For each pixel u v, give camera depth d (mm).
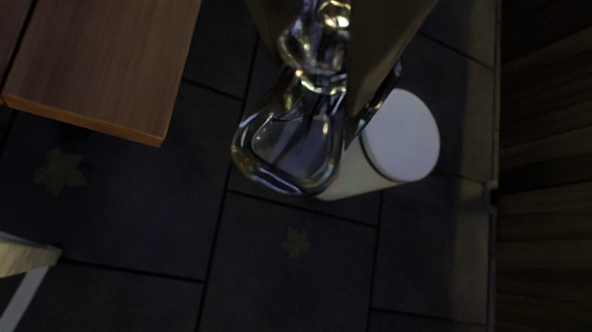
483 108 1968
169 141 1269
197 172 1291
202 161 1304
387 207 1601
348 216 1514
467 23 2030
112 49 319
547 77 1748
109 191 1166
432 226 1689
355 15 102
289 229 1396
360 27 104
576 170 1538
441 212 1725
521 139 1785
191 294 1216
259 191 1373
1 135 1073
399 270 1574
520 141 1786
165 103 331
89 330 1084
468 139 1881
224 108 1370
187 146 1291
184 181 1268
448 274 1682
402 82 1757
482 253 1792
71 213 1114
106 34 319
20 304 861
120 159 1195
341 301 1438
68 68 303
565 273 1475
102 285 1116
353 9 100
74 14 311
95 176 1157
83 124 318
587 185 1487
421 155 1140
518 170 1759
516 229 1694
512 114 1860
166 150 1260
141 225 1189
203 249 1257
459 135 1858
